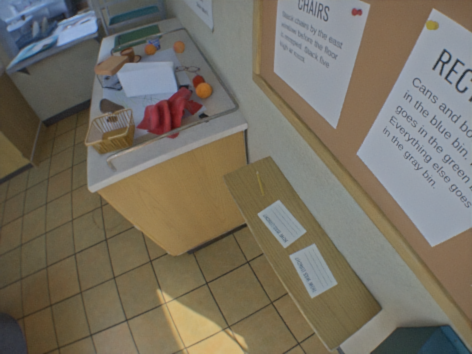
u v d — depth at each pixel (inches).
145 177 27.65
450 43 6.60
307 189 23.44
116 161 24.89
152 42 40.99
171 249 45.83
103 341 35.22
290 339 45.16
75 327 34.69
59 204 53.03
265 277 53.87
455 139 7.98
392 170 11.73
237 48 25.05
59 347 30.08
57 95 67.15
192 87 35.69
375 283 18.75
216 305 47.62
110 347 34.92
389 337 16.88
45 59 54.80
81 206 54.83
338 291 19.89
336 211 19.98
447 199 9.24
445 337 12.01
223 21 25.72
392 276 16.09
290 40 14.81
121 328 38.61
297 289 19.63
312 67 14.08
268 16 15.86
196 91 32.58
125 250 50.79
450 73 7.11
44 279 38.60
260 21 16.87
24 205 48.76
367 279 19.76
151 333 40.00
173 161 29.02
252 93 26.29
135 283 46.34
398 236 12.78
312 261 21.45
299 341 45.08
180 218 39.55
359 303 19.31
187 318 44.29
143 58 40.78
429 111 8.56
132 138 26.47
